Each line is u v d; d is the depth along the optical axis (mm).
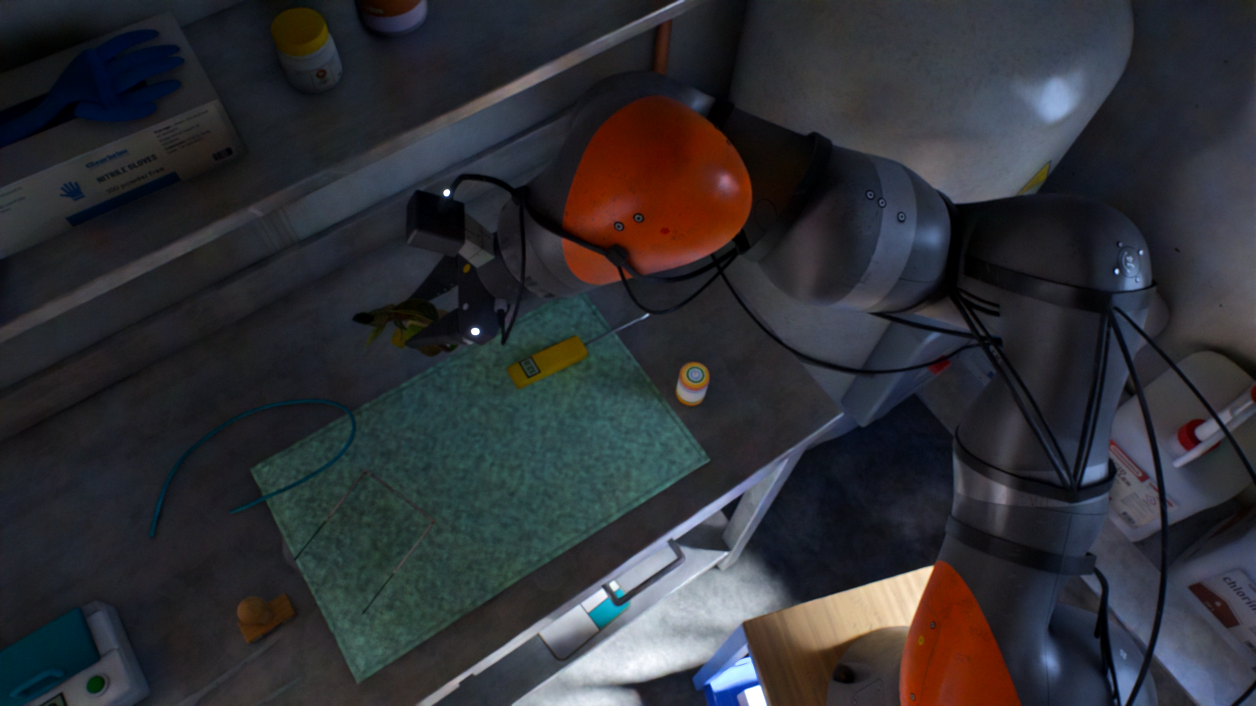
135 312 1127
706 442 1166
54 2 777
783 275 741
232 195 772
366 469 1136
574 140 663
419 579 1074
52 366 1111
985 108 1013
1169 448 1653
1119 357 751
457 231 699
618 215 634
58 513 1106
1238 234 1661
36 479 1126
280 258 1190
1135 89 1690
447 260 809
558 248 680
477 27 870
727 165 625
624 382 1199
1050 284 741
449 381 1194
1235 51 1499
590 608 1746
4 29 770
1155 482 1704
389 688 1021
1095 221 738
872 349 1520
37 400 1126
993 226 794
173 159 753
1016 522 798
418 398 1183
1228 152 1598
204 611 1056
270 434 1160
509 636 1050
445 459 1144
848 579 1984
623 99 659
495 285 744
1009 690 791
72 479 1127
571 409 1180
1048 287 743
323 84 818
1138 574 1738
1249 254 1663
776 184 722
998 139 1031
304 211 1164
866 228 692
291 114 815
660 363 1218
